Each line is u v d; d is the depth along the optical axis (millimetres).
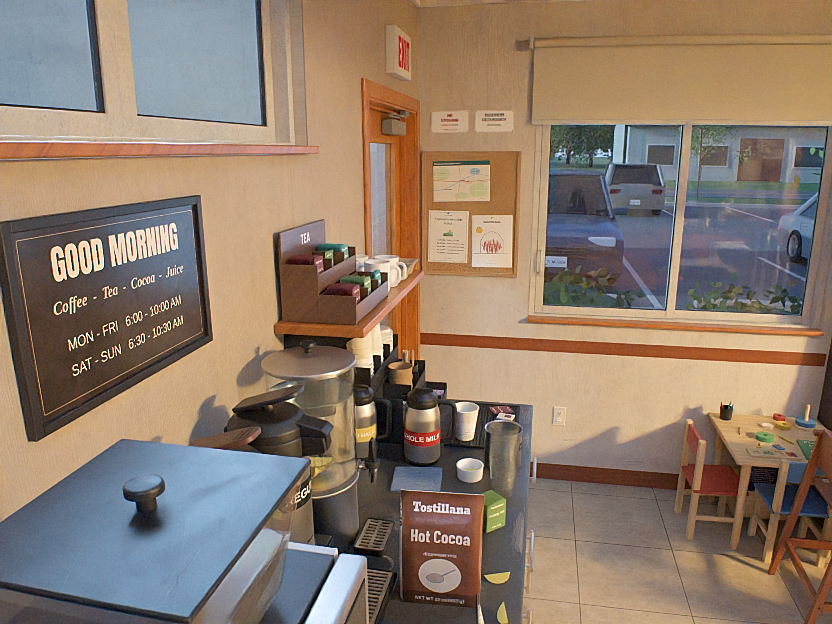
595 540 2990
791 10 2745
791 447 2841
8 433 770
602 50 2943
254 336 1464
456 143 3206
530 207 3212
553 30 2976
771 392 3194
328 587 596
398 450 1987
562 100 3032
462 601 1281
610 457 3464
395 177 3109
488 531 1544
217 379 1299
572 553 2894
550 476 3563
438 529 1255
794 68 2788
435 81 3149
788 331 3068
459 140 3199
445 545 1253
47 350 820
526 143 3136
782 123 2848
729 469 3089
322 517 1426
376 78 2399
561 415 3453
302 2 1641
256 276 1459
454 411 1872
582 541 2984
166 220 1077
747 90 2852
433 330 3488
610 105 2993
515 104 3099
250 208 1411
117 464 556
